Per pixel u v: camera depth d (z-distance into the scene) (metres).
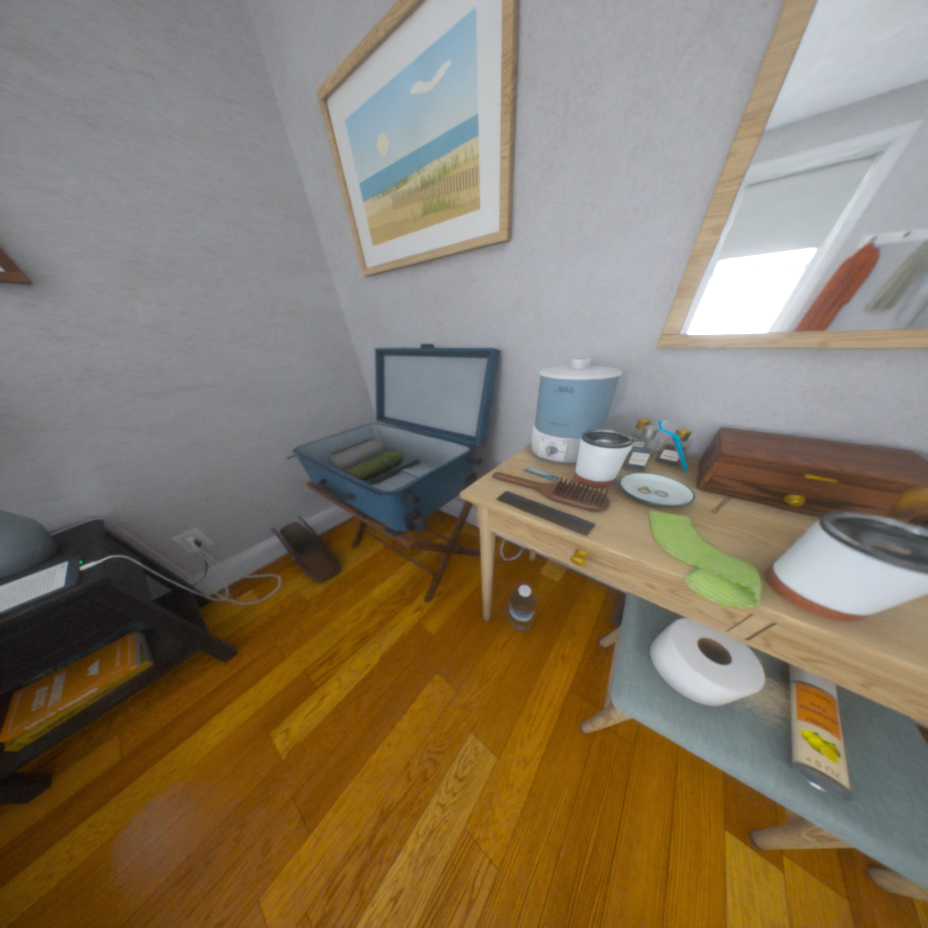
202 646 0.774
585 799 0.572
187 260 0.731
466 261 0.688
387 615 0.965
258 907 0.481
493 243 0.613
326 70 0.634
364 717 0.712
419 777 0.612
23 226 0.552
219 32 0.643
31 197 0.548
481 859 0.514
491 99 0.490
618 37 0.387
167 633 0.694
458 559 1.183
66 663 0.716
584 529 0.416
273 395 1.002
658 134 0.413
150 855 0.535
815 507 0.409
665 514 0.434
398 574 1.125
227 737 0.688
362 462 0.945
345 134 0.679
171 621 0.691
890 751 0.362
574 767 0.614
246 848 0.537
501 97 0.475
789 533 0.388
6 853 0.545
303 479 1.212
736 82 0.355
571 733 0.665
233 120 0.705
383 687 0.770
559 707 0.711
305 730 0.694
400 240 0.751
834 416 0.466
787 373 0.470
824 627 0.271
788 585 0.295
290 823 0.562
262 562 1.190
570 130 0.463
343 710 0.727
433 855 0.520
